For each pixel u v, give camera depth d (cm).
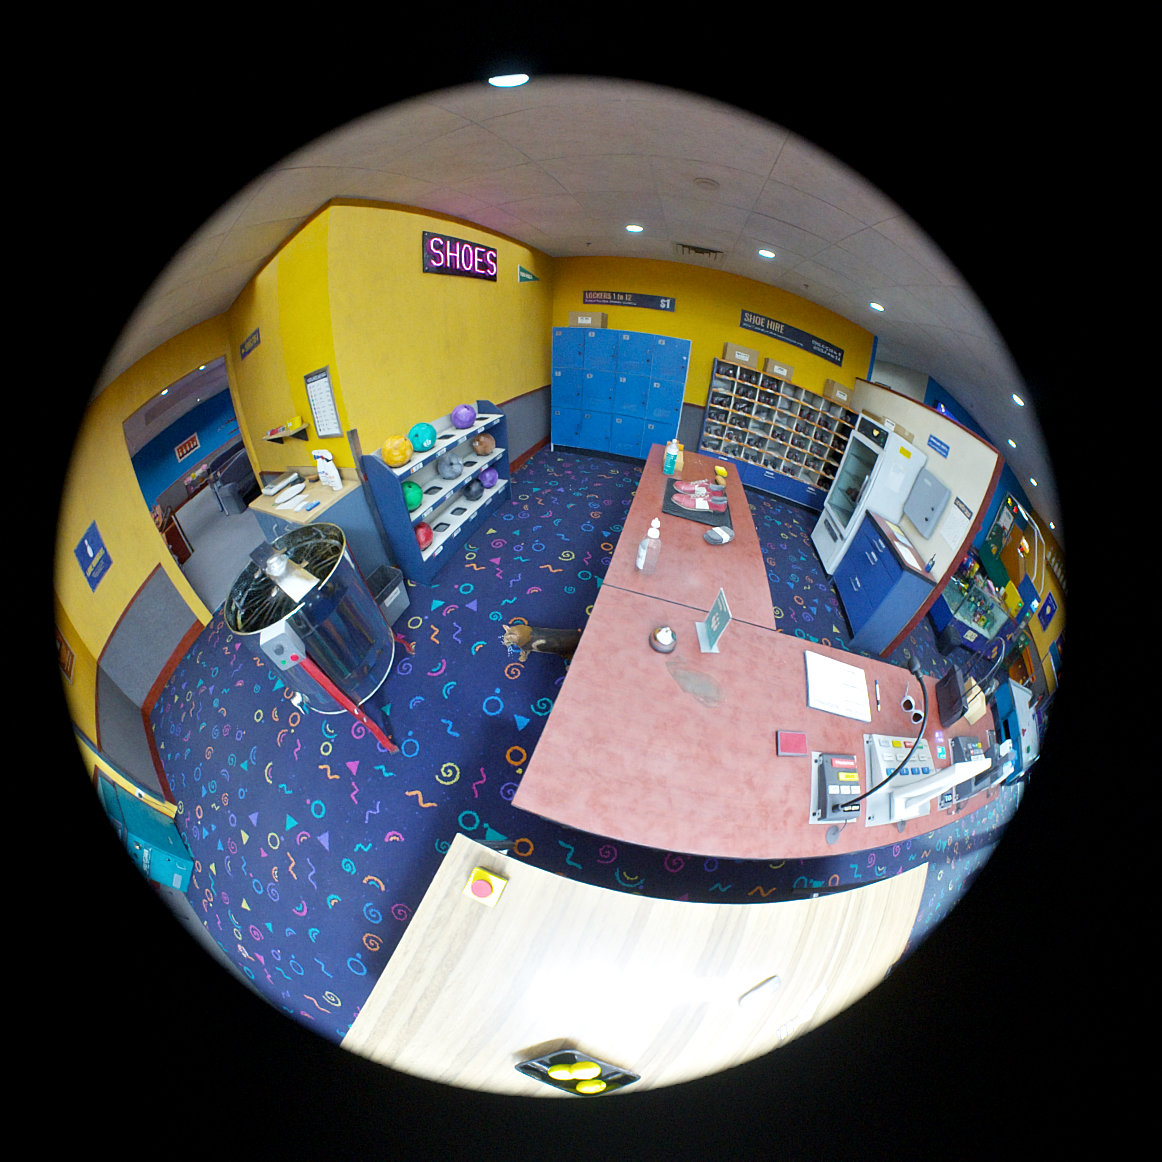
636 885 96.4
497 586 232.1
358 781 124.3
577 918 38.8
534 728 156.7
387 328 136.2
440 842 109.0
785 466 329.7
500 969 28.1
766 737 65.8
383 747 141.0
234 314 86.7
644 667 83.3
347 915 66.4
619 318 305.5
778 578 245.5
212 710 125.7
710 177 44.5
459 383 226.9
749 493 367.1
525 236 182.6
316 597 84.2
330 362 116.9
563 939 34.9
